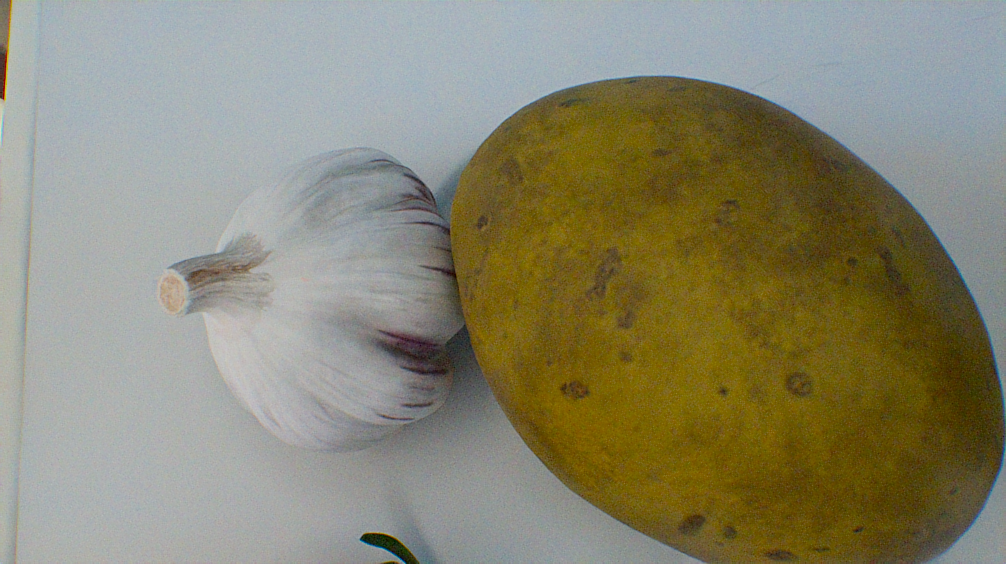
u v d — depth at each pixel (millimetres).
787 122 122
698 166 114
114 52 222
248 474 184
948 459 111
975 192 174
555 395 121
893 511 111
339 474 181
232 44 216
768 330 107
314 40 212
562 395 120
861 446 107
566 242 117
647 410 114
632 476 121
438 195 194
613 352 113
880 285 110
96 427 194
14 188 215
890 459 108
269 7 218
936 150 178
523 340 122
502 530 172
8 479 193
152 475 188
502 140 138
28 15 230
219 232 202
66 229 210
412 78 204
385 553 175
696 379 110
